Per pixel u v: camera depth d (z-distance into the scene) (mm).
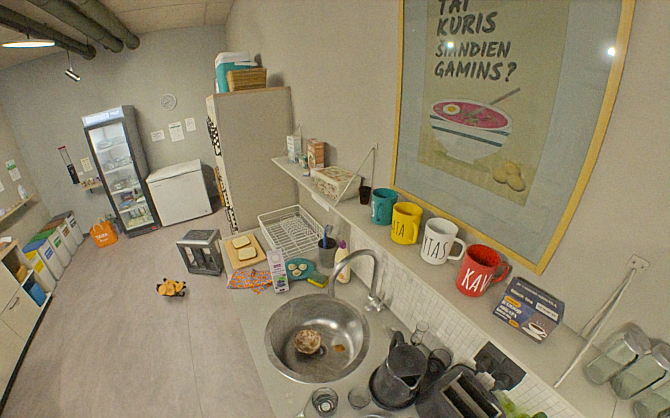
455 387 509
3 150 1627
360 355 802
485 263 473
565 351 300
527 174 376
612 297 257
